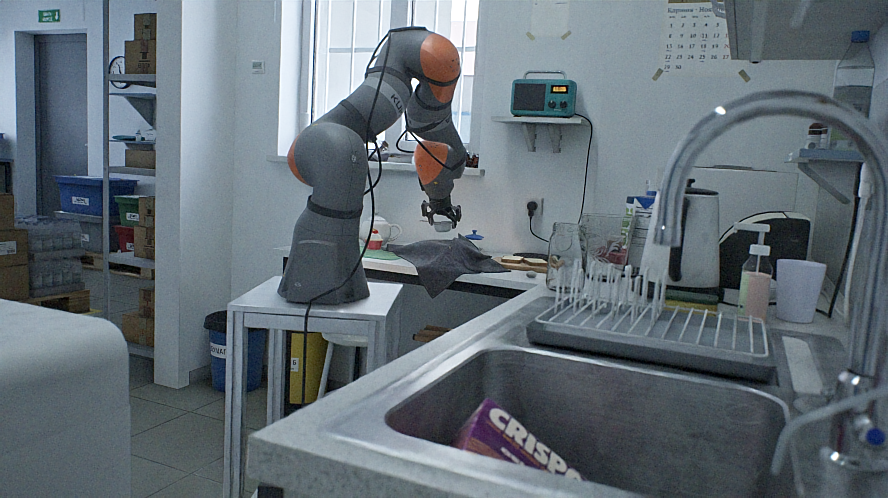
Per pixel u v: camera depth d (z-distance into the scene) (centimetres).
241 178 322.5
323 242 165.2
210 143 308.2
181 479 224.0
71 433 79.4
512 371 91.8
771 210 178.1
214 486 220.7
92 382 81.9
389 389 71.7
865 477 57.7
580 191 256.5
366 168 169.8
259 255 322.2
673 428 83.7
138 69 312.9
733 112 61.3
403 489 53.1
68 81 650.8
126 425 87.0
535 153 262.3
